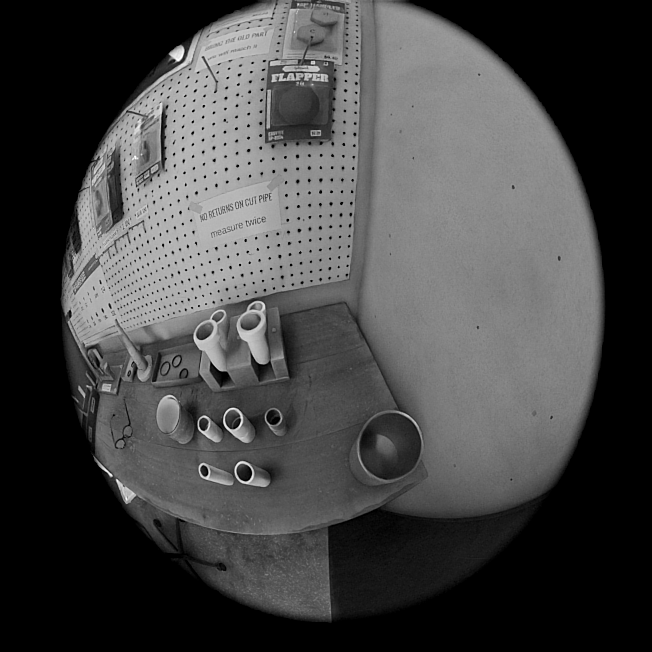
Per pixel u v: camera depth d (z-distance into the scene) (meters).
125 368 0.283
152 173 0.167
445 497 0.220
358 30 0.105
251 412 0.327
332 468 0.262
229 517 0.155
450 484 0.217
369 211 0.441
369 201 0.430
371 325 0.547
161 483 0.132
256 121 0.228
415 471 0.244
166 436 0.224
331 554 0.238
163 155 0.168
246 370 0.332
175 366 0.357
